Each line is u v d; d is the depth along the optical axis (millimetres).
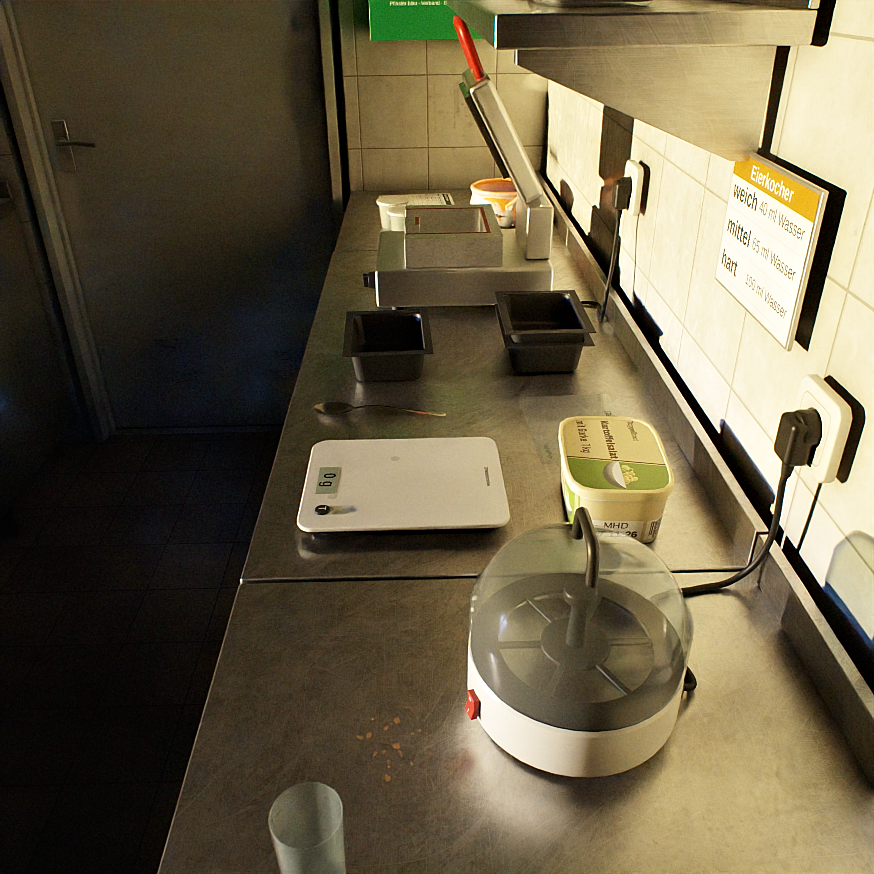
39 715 1799
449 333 1450
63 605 2113
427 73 2265
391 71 2260
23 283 2444
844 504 727
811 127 772
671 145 1196
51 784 1645
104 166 2462
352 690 730
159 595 2143
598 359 1345
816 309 770
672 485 873
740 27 731
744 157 865
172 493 2565
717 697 718
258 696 725
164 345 2767
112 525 2419
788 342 784
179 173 2477
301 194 2519
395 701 718
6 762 1692
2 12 2207
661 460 920
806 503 799
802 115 790
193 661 1935
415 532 935
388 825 614
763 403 894
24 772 1670
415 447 1060
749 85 829
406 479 994
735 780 644
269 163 2469
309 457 1083
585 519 616
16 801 1612
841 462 731
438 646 776
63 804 1604
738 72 822
